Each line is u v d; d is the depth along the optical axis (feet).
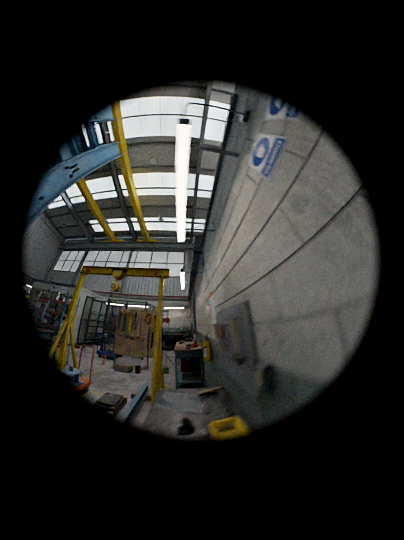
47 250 18.861
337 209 0.540
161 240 30.674
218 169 3.569
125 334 8.617
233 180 2.559
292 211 1.018
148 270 6.581
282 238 1.204
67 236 24.982
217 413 1.382
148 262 26.465
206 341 4.462
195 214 26.068
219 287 3.748
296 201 0.943
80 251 25.018
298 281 0.966
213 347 4.053
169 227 28.577
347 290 0.483
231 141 2.402
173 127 11.713
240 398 1.542
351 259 0.468
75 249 24.859
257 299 1.676
